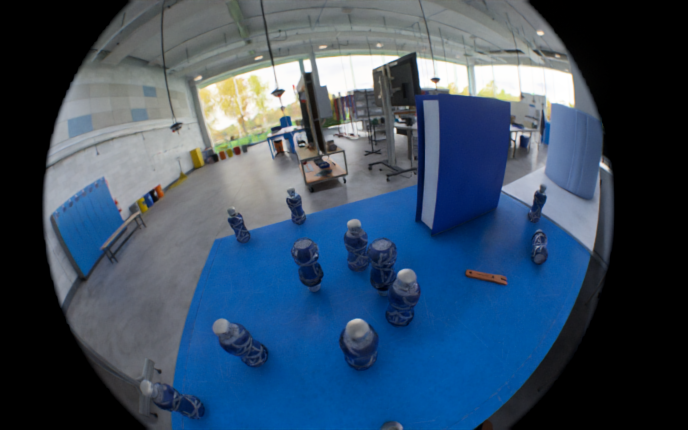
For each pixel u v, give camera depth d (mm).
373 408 149
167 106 6988
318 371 210
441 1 3630
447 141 310
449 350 191
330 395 175
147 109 5315
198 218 3245
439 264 339
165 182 6745
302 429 130
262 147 10543
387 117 3075
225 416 134
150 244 2648
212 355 231
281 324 290
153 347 937
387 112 3023
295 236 520
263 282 385
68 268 1167
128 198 4250
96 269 2006
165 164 6871
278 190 3679
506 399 78
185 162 8833
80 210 1833
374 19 7287
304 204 2936
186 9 2376
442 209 384
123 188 4026
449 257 347
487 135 321
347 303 312
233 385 186
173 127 3104
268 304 331
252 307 327
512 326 173
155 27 2255
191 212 3619
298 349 245
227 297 353
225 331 175
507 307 205
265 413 150
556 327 111
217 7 3585
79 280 1472
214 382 185
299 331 275
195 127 10471
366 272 367
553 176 461
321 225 546
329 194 3096
